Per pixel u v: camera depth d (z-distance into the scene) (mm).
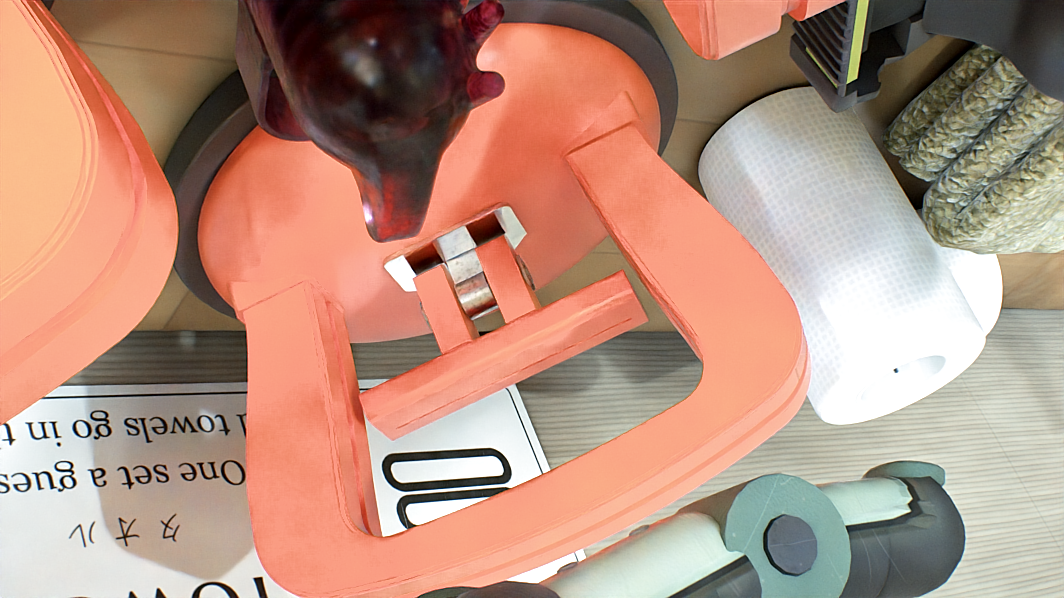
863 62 332
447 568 279
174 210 182
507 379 316
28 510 326
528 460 418
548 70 293
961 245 388
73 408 348
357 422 312
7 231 162
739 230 366
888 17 318
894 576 146
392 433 318
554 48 293
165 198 180
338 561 284
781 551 139
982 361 590
